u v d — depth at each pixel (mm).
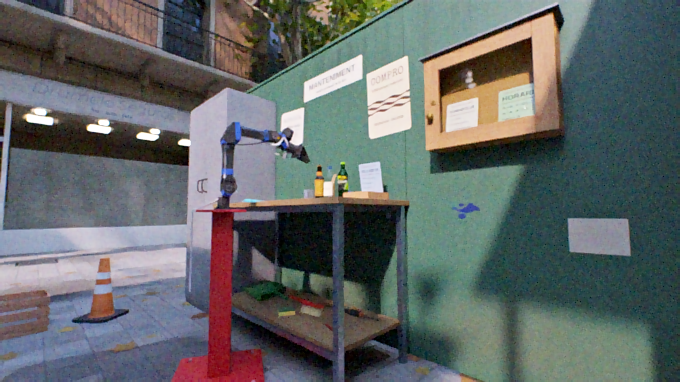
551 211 1207
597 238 1105
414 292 1619
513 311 1285
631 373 1027
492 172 1371
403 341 1594
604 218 1094
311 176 2273
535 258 1238
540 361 1209
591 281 1111
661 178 999
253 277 2409
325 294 2105
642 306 1016
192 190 2744
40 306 2229
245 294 2160
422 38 1659
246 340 1897
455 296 1463
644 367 1006
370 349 1765
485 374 1351
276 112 2653
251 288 2104
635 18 1062
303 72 2405
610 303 1072
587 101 1144
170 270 4276
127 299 2821
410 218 1658
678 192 971
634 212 1040
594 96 1130
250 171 2437
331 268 2075
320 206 1381
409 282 1644
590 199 1124
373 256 1825
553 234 1199
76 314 2413
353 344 1342
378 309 1780
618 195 1071
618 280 1060
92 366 1578
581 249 1135
